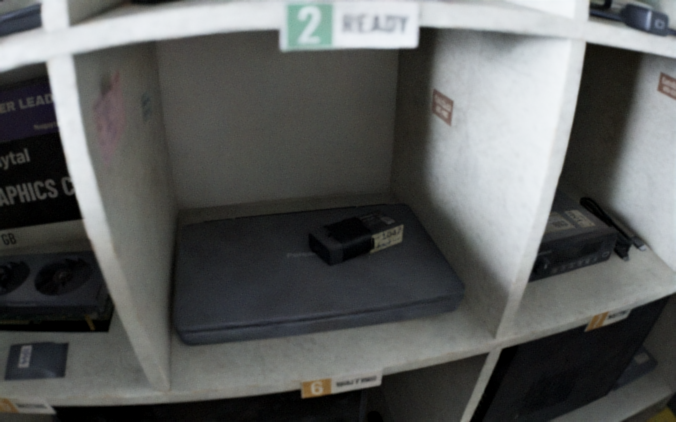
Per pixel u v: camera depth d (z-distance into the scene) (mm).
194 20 257
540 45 363
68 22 237
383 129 767
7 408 406
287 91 694
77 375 444
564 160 892
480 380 565
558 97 355
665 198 626
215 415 691
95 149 306
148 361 412
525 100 404
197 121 686
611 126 734
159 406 647
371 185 823
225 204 778
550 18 305
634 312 753
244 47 639
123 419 648
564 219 653
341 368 483
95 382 440
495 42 433
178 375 463
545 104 375
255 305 514
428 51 593
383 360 494
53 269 562
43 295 495
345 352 504
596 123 774
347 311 512
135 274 393
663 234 638
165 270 555
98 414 628
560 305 564
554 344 714
